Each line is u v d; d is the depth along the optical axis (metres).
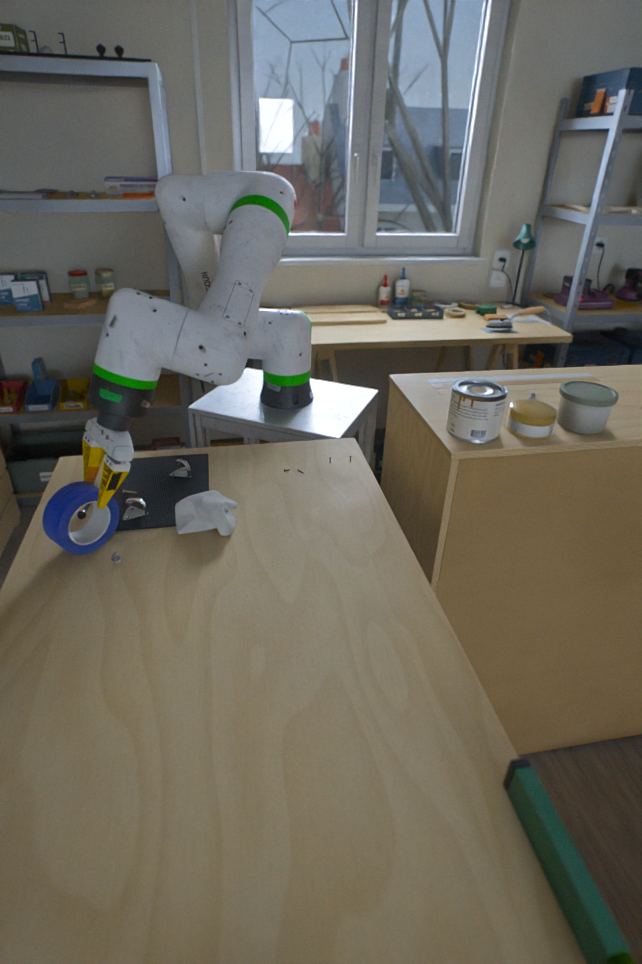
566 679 1.386
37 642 0.793
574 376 1.320
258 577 0.926
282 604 0.872
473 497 1.034
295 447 1.325
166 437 2.915
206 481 1.176
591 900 0.493
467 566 1.122
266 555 0.976
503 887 0.541
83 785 0.618
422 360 2.956
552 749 1.567
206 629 0.823
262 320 1.446
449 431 1.037
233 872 0.547
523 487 1.044
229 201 1.093
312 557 0.974
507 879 0.547
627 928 1.211
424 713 0.708
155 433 2.892
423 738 0.677
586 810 1.423
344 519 1.075
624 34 2.358
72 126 2.174
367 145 2.470
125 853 0.559
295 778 0.630
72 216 2.329
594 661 1.369
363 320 2.428
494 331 2.364
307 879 0.543
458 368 3.018
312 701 0.720
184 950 0.494
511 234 2.701
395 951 0.496
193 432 1.563
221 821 0.588
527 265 2.795
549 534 1.119
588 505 1.098
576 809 1.424
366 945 0.499
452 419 1.019
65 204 1.953
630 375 1.338
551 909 0.527
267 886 0.537
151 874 0.544
